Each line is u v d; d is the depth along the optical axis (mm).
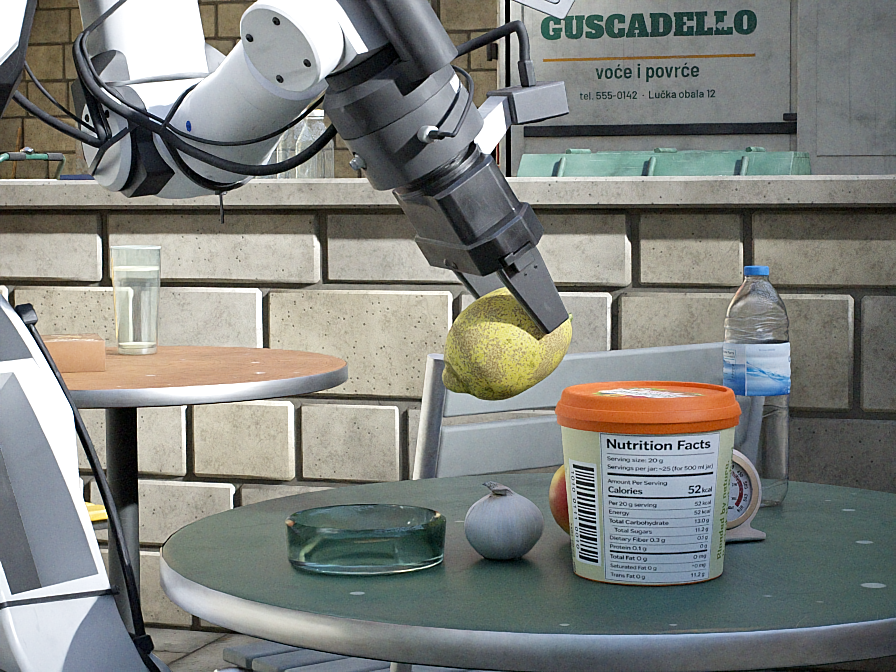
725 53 7238
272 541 1394
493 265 1359
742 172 4327
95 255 4363
